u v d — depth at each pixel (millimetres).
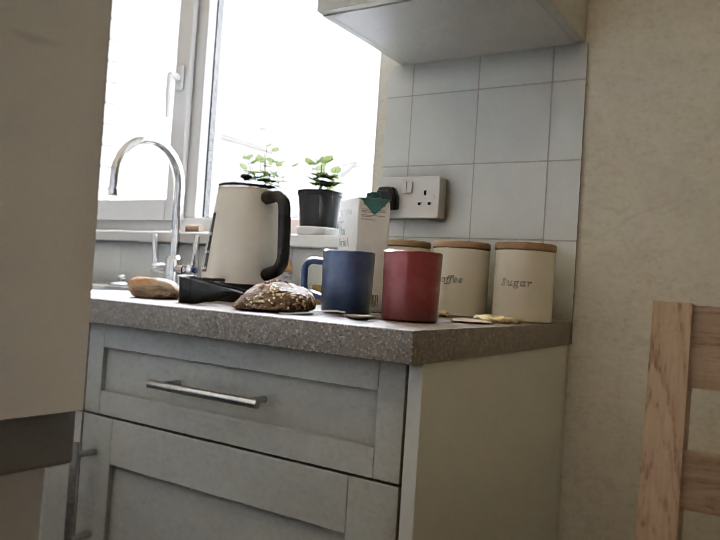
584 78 1309
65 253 390
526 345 1093
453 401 887
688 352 645
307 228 1599
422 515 827
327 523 871
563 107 1327
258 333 895
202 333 947
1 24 356
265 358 938
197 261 1812
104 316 1055
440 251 1277
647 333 1233
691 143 1212
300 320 861
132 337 1079
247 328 905
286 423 923
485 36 1316
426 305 951
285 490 908
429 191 1427
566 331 1270
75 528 1126
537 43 1335
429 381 828
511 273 1200
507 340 1023
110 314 1048
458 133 1439
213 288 1066
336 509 866
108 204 2128
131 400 1072
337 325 831
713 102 1197
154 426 1043
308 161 1625
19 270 369
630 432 1239
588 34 1317
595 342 1279
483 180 1405
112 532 1090
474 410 944
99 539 1093
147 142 1643
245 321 907
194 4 1981
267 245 1293
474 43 1357
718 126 1191
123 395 1083
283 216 1243
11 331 367
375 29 1317
